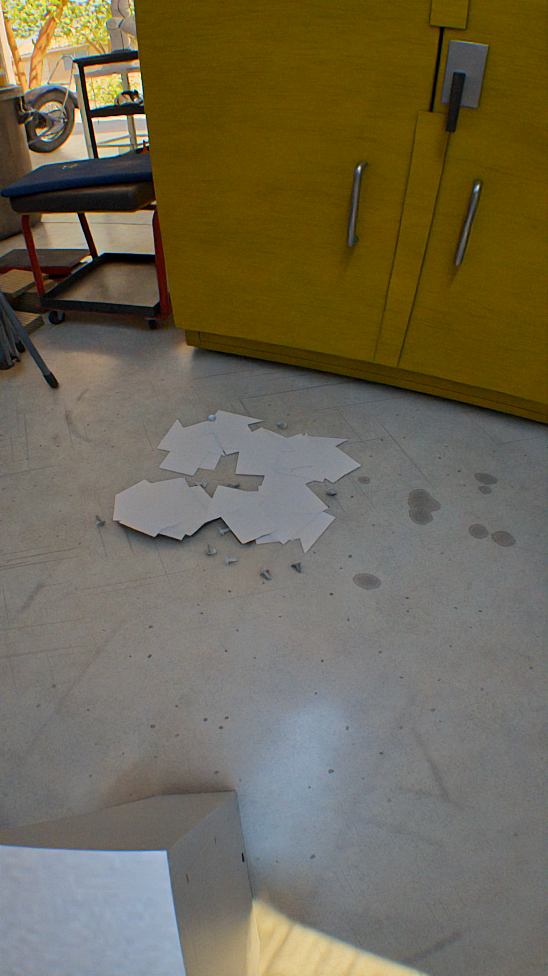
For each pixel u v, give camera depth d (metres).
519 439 0.977
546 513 0.851
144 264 1.376
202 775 0.573
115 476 0.914
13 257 1.424
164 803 0.403
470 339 0.844
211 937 0.178
